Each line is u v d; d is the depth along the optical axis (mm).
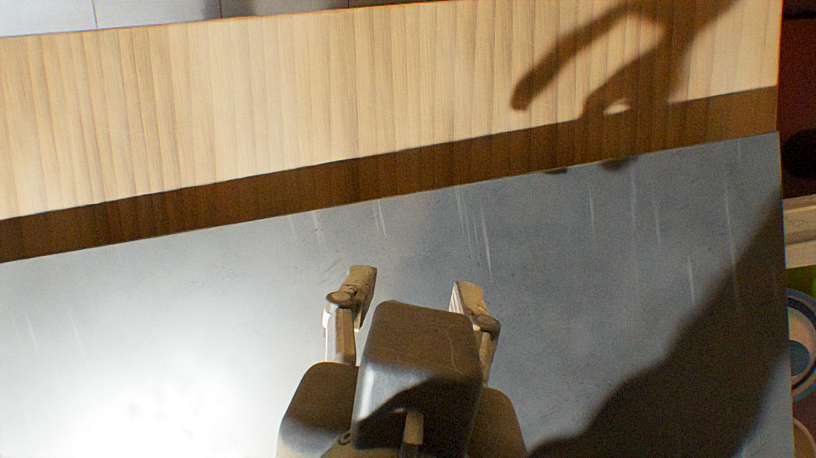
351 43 307
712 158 268
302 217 278
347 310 154
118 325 291
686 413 293
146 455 305
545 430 296
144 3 988
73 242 331
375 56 308
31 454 306
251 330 290
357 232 279
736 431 294
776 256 276
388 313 91
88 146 321
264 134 317
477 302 178
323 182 321
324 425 87
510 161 316
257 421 299
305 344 291
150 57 311
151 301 288
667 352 287
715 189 271
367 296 173
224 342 291
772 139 266
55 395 299
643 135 312
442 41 305
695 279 279
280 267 283
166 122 317
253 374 294
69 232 330
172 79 313
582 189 272
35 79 314
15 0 992
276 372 294
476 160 317
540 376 291
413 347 79
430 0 976
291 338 290
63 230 330
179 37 308
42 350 295
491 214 276
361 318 170
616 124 311
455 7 302
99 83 314
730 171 269
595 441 297
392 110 313
